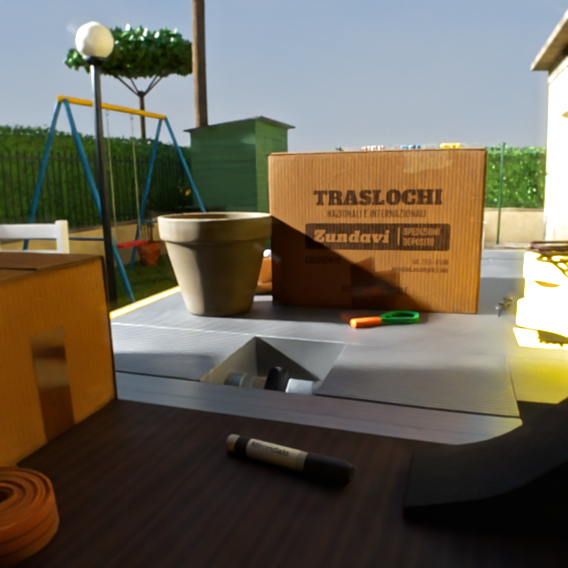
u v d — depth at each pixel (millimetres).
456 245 1041
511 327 966
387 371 755
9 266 549
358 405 641
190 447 547
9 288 493
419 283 1076
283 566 371
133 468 506
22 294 510
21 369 511
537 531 390
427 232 1049
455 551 380
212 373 773
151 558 378
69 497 454
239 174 8370
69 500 449
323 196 1085
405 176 1038
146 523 421
